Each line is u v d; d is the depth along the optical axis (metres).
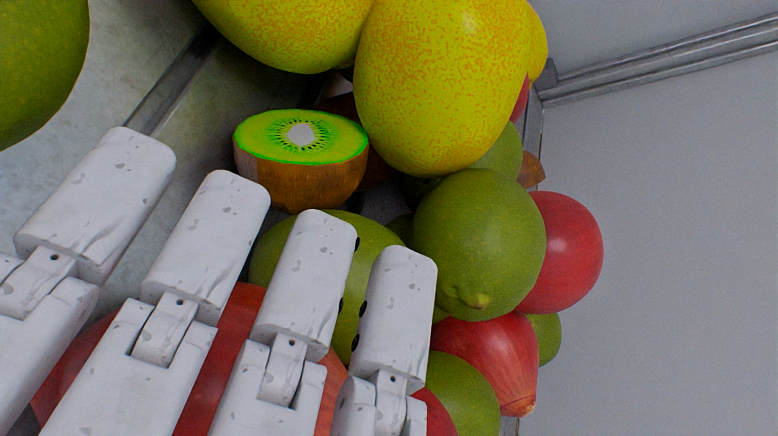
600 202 0.530
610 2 0.561
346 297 0.165
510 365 0.264
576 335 0.455
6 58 0.092
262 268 0.176
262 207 0.097
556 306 0.260
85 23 0.111
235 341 0.117
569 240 0.248
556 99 0.652
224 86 0.206
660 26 0.570
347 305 0.165
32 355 0.065
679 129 0.535
